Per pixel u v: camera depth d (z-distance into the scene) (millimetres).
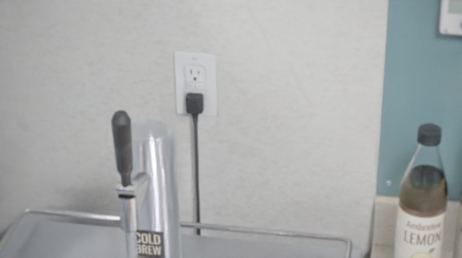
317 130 1635
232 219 1754
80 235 1692
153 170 1360
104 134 1713
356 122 1615
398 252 1556
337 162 1659
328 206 1705
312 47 1563
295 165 1676
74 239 1682
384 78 1565
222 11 1559
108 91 1668
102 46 1628
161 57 1619
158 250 1422
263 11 1547
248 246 1658
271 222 1743
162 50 1612
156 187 1374
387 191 1667
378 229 1684
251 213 1741
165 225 1411
